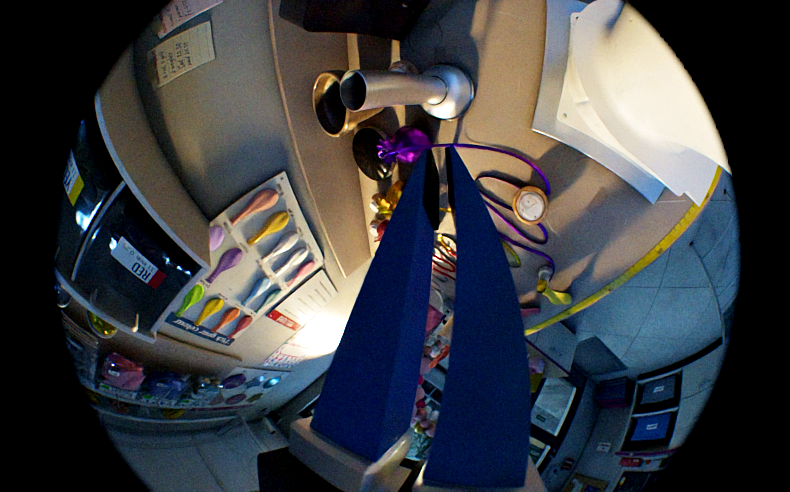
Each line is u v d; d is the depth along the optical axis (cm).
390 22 8.4
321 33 11.6
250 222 27.7
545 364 90.8
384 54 15.4
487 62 10.0
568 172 12.3
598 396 76.9
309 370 98.8
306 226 41.0
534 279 24.6
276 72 13.8
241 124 16.0
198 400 19.6
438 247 39.4
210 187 17.5
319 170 33.1
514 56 7.6
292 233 38.1
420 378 122.8
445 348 42.3
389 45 13.7
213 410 31.8
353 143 32.4
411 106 20.8
